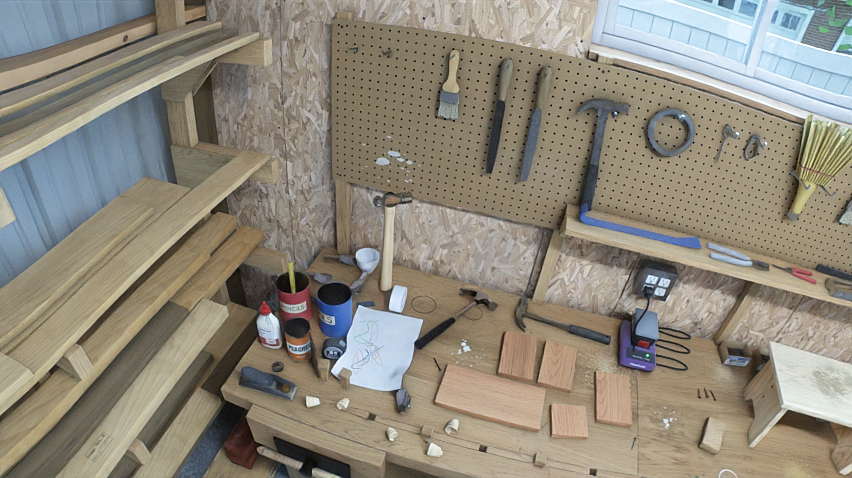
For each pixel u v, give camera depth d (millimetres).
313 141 1519
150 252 925
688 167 1166
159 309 1182
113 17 1113
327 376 1247
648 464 1084
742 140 1072
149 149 1451
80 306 768
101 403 927
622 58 1099
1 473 732
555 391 1285
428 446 1118
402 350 1368
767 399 1106
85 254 864
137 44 958
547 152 1272
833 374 1057
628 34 1169
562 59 1119
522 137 1269
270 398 1183
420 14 1196
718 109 1053
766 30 1021
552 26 1119
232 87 1485
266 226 1798
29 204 1014
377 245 1688
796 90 1095
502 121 1232
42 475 757
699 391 1289
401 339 1403
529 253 1526
